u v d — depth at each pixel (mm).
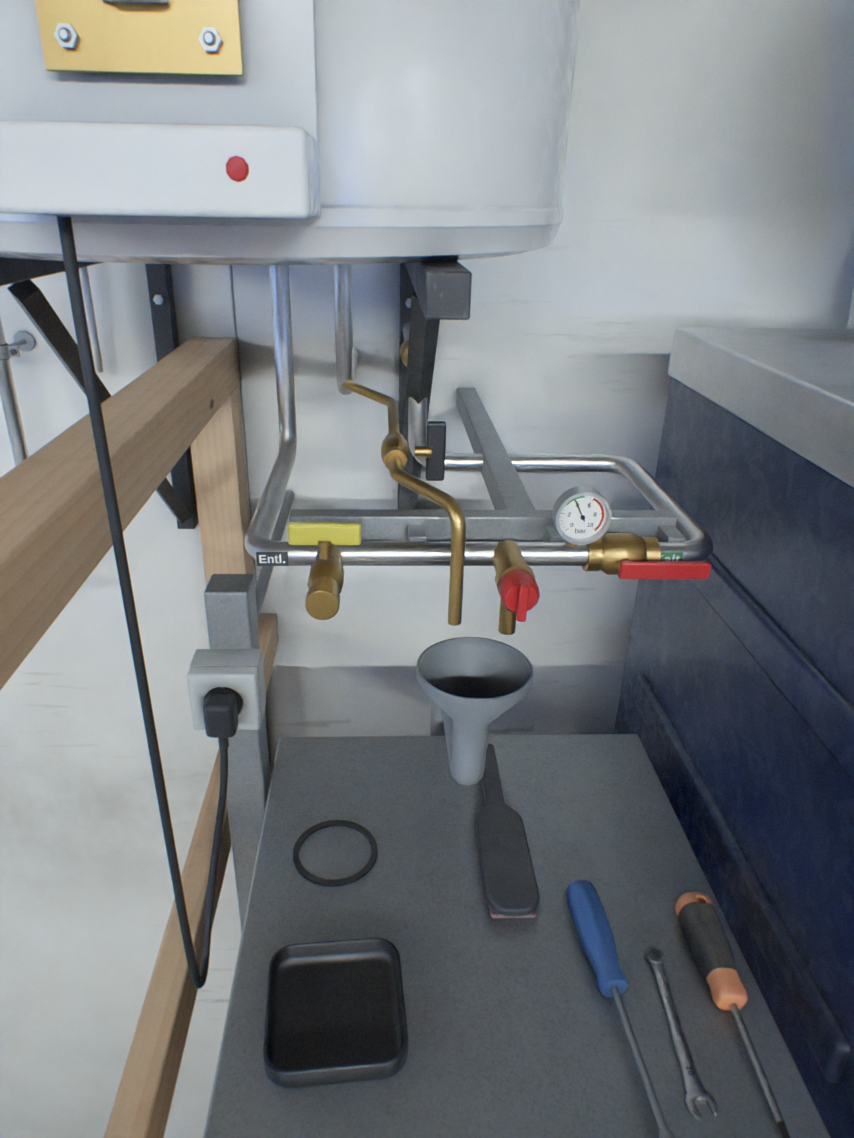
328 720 1528
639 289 1196
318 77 440
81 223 458
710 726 871
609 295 1199
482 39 482
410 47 455
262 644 1317
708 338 886
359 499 1330
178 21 400
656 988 653
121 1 393
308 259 491
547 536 718
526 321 1211
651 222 1156
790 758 701
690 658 927
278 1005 630
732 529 817
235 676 760
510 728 1552
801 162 1128
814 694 648
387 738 950
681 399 955
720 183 1136
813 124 1107
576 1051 603
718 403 842
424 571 1394
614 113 1093
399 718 1532
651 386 1263
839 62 1075
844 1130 619
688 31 1053
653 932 703
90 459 637
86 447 667
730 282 1197
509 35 498
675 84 1080
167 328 1165
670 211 1150
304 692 1498
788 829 704
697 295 1203
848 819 614
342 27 435
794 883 694
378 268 1170
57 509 539
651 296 1202
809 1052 669
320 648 1456
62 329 769
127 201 385
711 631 868
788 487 704
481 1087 578
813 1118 562
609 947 659
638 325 1220
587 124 1097
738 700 803
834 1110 633
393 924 706
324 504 1332
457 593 647
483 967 668
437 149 489
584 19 1044
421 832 810
